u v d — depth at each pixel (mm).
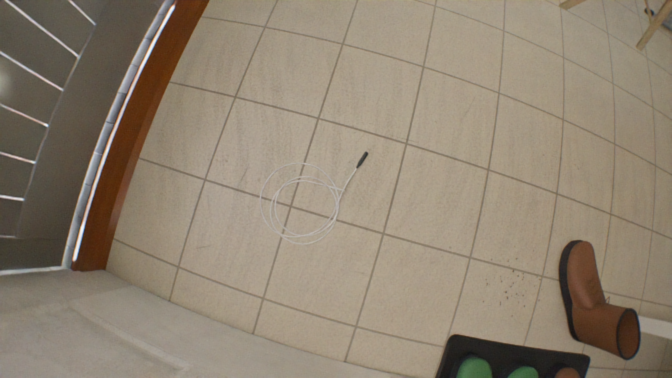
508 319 682
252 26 821
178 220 734
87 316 456
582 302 610
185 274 712
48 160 594
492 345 668
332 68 794
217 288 707
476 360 616
